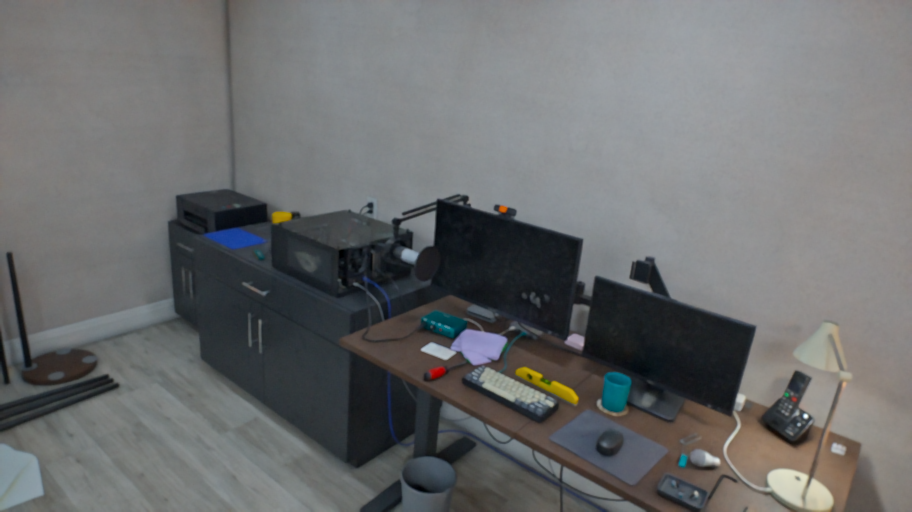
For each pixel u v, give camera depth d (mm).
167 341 3461
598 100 2125
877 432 1773
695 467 1579
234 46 3507
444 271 2265
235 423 2784
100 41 3022
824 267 1775
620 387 1755
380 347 2066
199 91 3484
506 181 2452
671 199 2028
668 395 1893
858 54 1620
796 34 1702
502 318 2378
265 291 2626
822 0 1647
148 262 3524
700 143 1931
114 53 3086
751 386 1983
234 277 2777
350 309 2295
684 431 1733
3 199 2883
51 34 2854
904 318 1673
